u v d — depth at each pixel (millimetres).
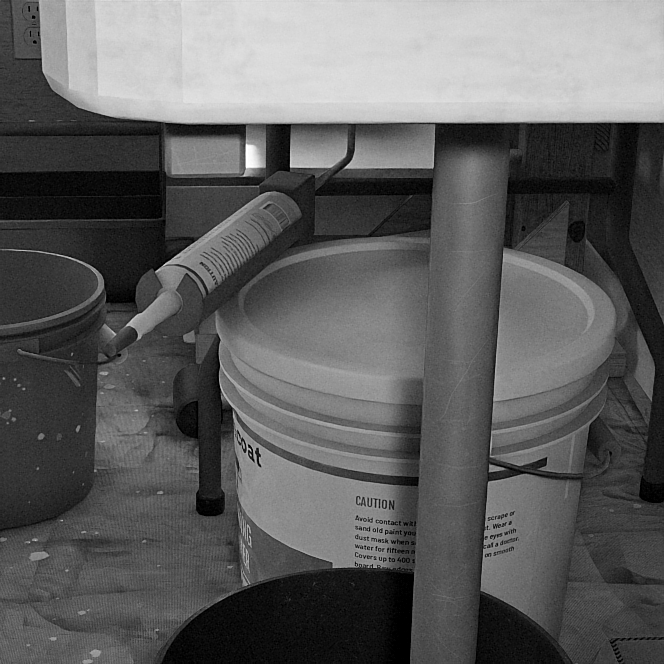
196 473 1702
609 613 1446
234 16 343
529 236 1907
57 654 1366
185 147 404
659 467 1641
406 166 1753
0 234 2129
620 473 1722
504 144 488
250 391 1107
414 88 353
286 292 1196
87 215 2258
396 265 1261
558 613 1213
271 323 1133
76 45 354
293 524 1126
